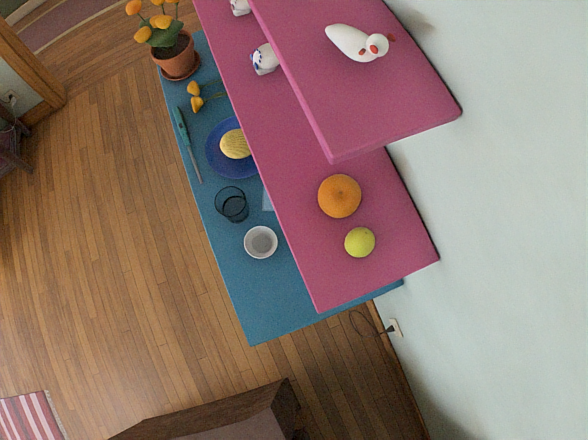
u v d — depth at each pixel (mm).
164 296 1744
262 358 1665
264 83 760
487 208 442
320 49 428
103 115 2010
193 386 1633
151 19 895
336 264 665
